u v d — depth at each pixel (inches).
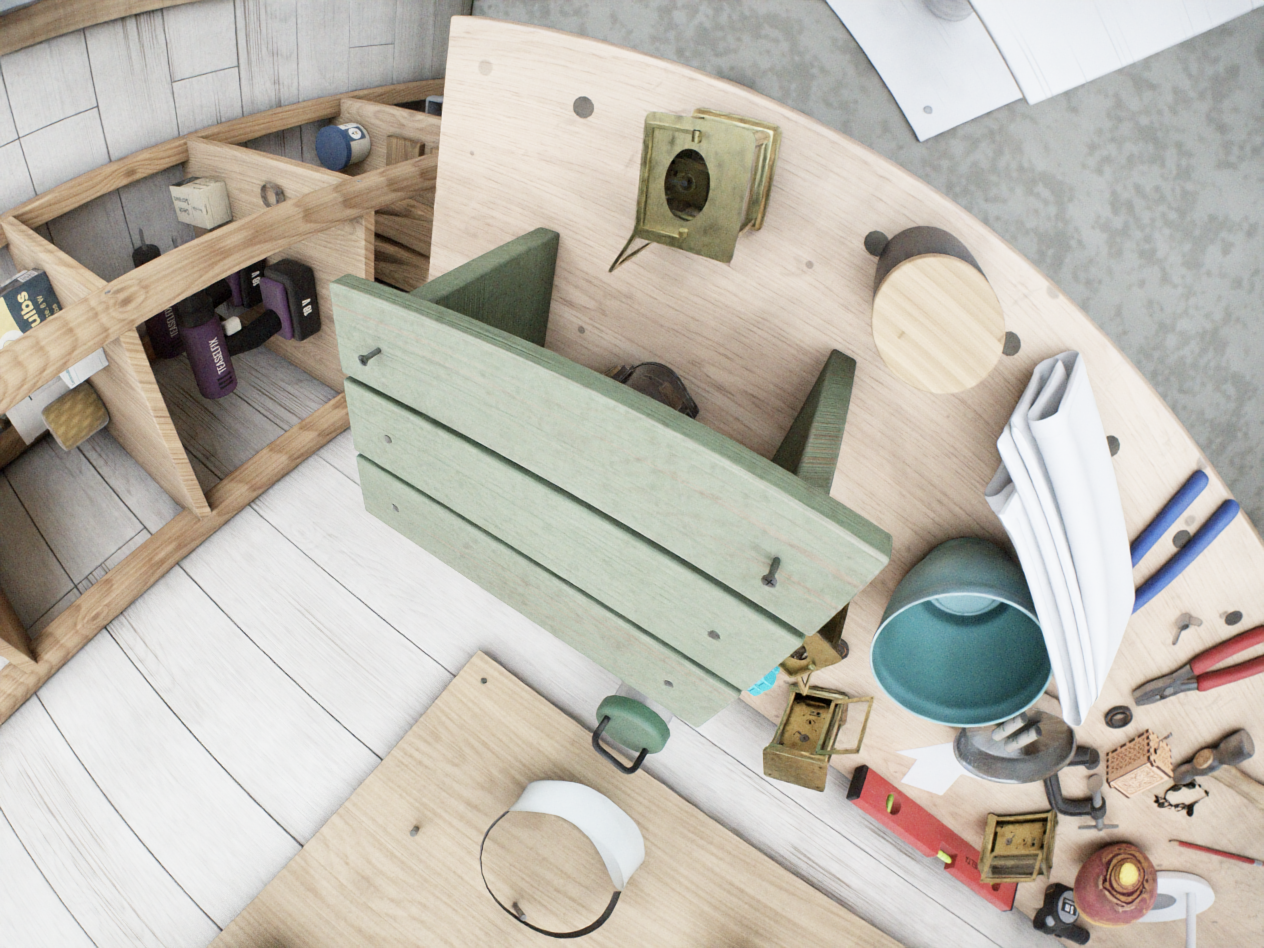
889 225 9.58
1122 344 18.54
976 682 12.58
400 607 27.88
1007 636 11.89
